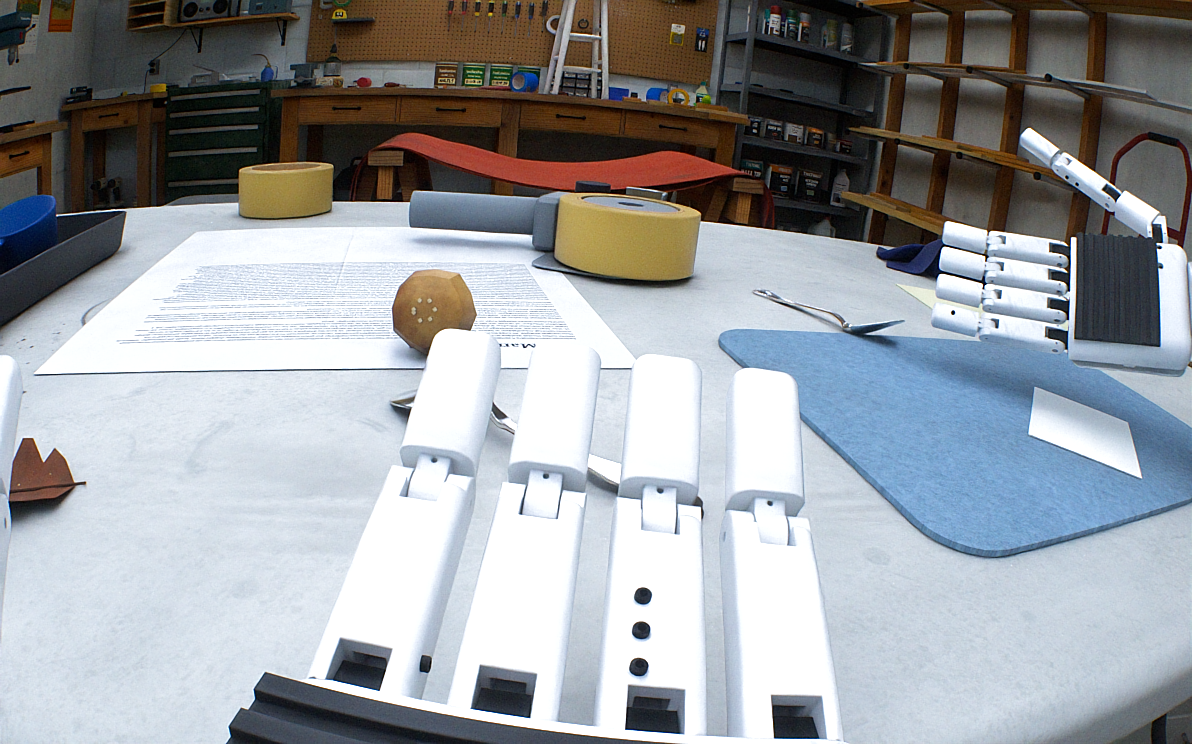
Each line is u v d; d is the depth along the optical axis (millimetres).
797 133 3824
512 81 3413
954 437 310
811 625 102
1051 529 235
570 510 118
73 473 208
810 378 362
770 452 129
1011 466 286
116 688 130
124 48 3286
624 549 113
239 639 157
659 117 3413
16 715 111
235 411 270
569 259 518
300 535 202
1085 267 332
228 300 401
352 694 71
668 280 514
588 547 215
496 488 241
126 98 3089
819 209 3971
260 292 420
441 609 107
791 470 127
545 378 136
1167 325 288
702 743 75
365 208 729
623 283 514
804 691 92
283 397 287
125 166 3608
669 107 3336
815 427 308
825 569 213
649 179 1930
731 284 550
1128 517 246
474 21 3653
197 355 317
